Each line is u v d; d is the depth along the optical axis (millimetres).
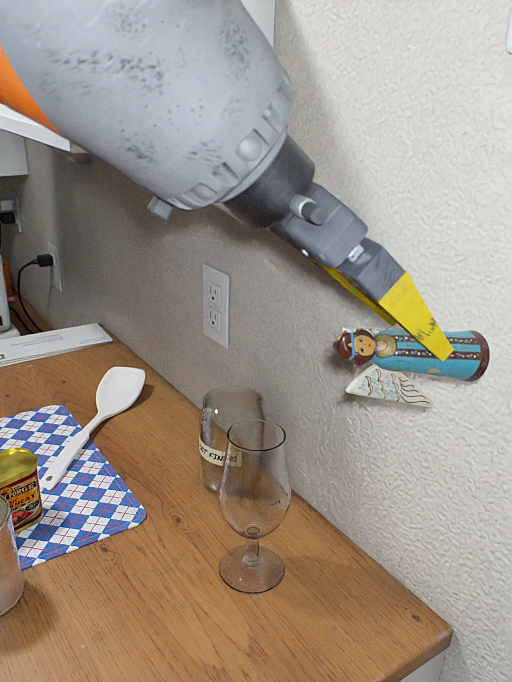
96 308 1372
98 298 1346
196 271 942
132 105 274
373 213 608
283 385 806
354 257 341
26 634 609
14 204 1767
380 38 555
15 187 1740
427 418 605
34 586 666
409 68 536
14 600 638
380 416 661
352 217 330
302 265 720
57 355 1201
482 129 490
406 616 643
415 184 557
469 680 632
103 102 271
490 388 535
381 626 631
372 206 607
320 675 577
